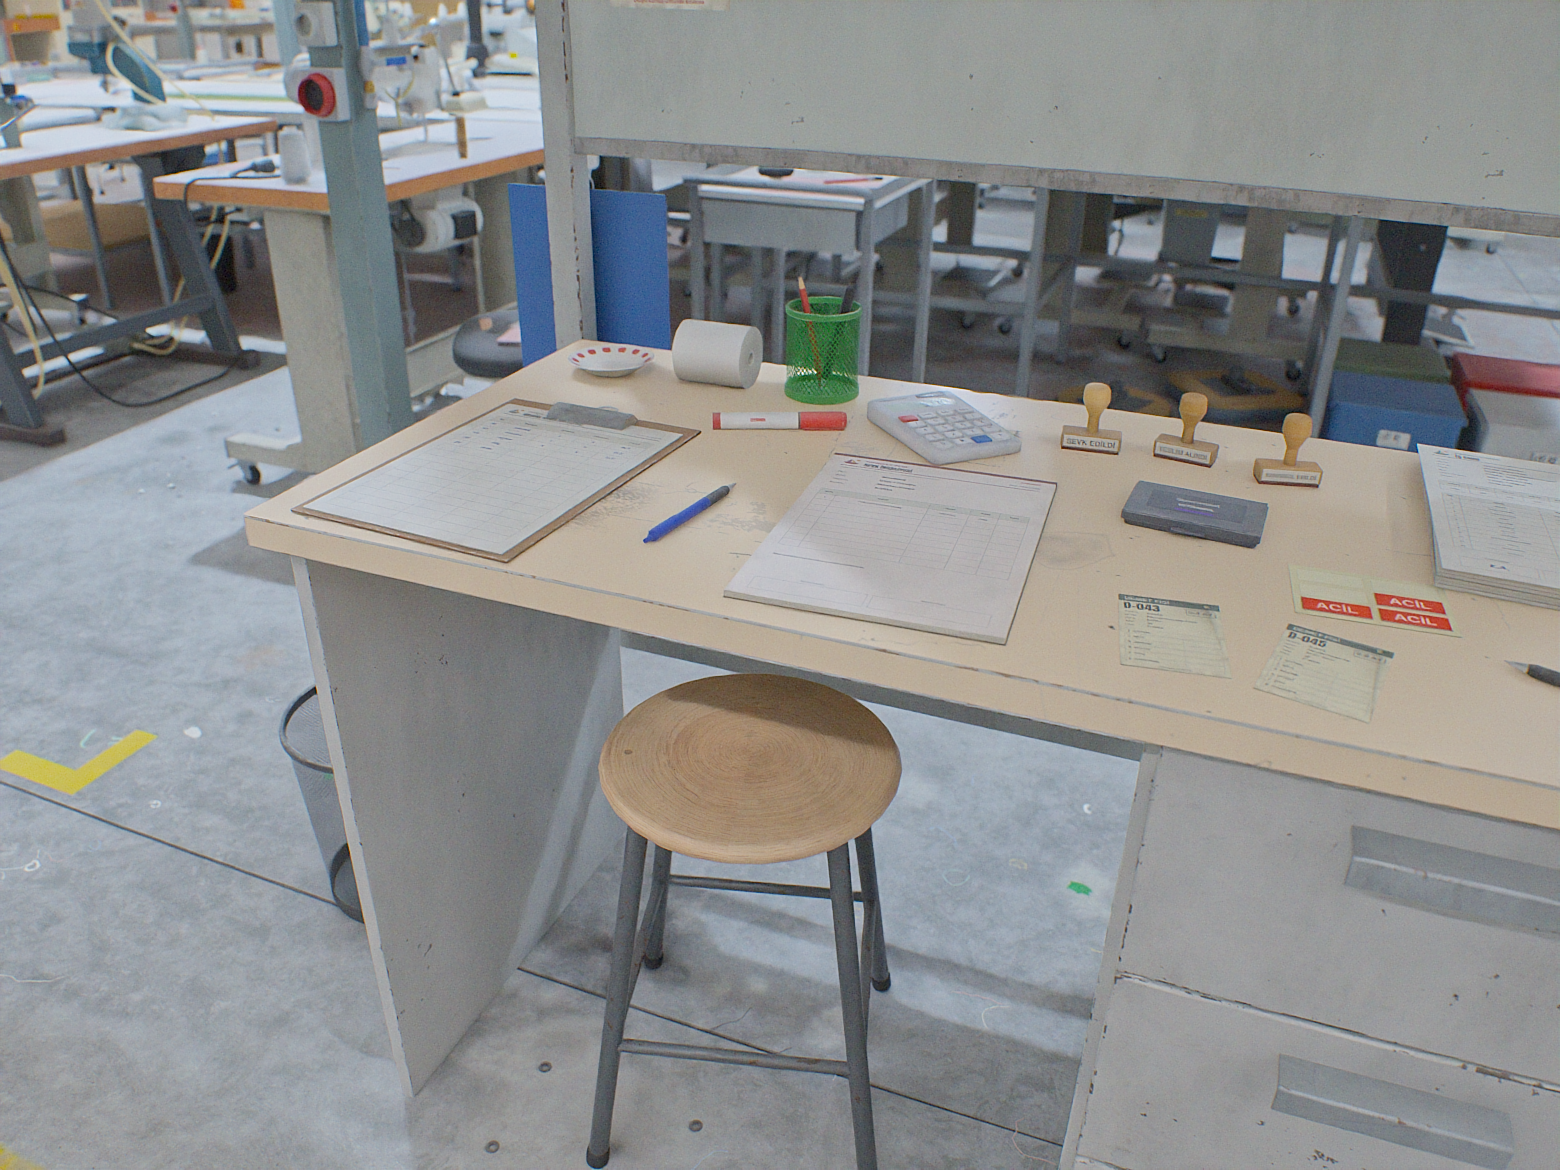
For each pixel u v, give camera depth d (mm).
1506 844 723
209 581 2512
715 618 859
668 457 1129
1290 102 1111
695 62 1310
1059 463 1129
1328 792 754
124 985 1504
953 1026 1476
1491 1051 789
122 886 1670
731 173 2751
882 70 1240
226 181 2501
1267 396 3538
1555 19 1002
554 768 1553
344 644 1113
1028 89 1195
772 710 1268
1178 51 1128
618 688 1692
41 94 4490
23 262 4078
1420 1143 802
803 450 1149
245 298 4669
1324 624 855
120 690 2127
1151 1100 921
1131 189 1194
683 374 1315
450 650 1281
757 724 1245
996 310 3260
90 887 1665
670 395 1291
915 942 1606
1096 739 1484
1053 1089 1390
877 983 1518
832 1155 1309
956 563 922
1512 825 716
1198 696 768
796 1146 1319
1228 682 784
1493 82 1040
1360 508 1045
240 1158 1285
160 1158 1279
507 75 4904
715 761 1186
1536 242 6201
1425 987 787
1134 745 1468
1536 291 5154
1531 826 712
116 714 2058
